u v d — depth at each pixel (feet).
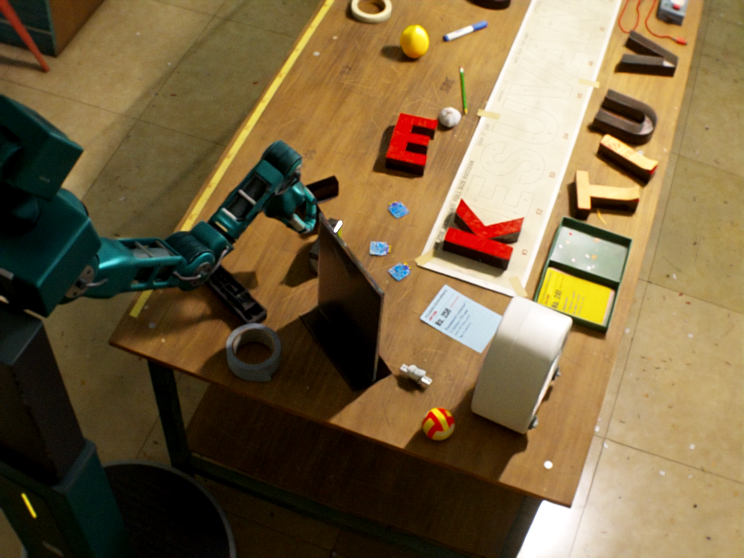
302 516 9.392
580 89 8.946
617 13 9.621
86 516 6.141
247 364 7.059
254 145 8.394
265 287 7.607
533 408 6.630
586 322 7.490
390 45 9.158
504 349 6.501
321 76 8.887
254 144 8.400
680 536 9.420
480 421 7.064
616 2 9.692
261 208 6.710
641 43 9.192
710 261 11.318
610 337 7.504
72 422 5.610
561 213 8.147
